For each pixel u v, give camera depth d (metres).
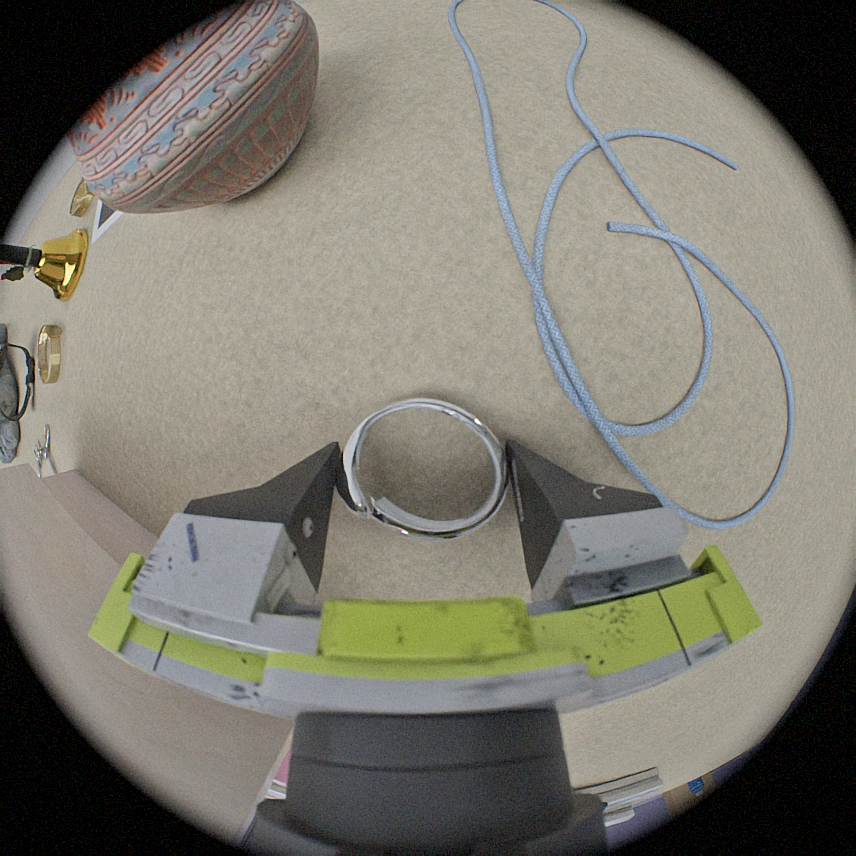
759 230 0.105
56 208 0.161
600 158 0.116
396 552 0.155
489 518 0.127
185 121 0.058
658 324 0.125
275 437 0.154
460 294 0.135
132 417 0.167
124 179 0.064
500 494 0.126
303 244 0.139
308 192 0.135
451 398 0.142
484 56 0.110
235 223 0.141
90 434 0.178
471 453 0.144
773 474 0.124
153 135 0.055
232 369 0.152
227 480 0.162
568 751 0.169
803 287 0.104
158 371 0.159
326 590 0.164
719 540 0.134
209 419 0.158
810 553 0.123
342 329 0.143
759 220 0.104
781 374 0.116
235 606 0.055
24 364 0.193
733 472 0.129
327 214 0.136
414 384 0.143
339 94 0.124
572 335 0.132
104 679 0.059
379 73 0.119
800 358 0.112
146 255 0.151
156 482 0.171
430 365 0.141
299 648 0.051
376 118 0.125
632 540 0.069
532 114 0.116
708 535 0.135
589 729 0.163
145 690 0.068
